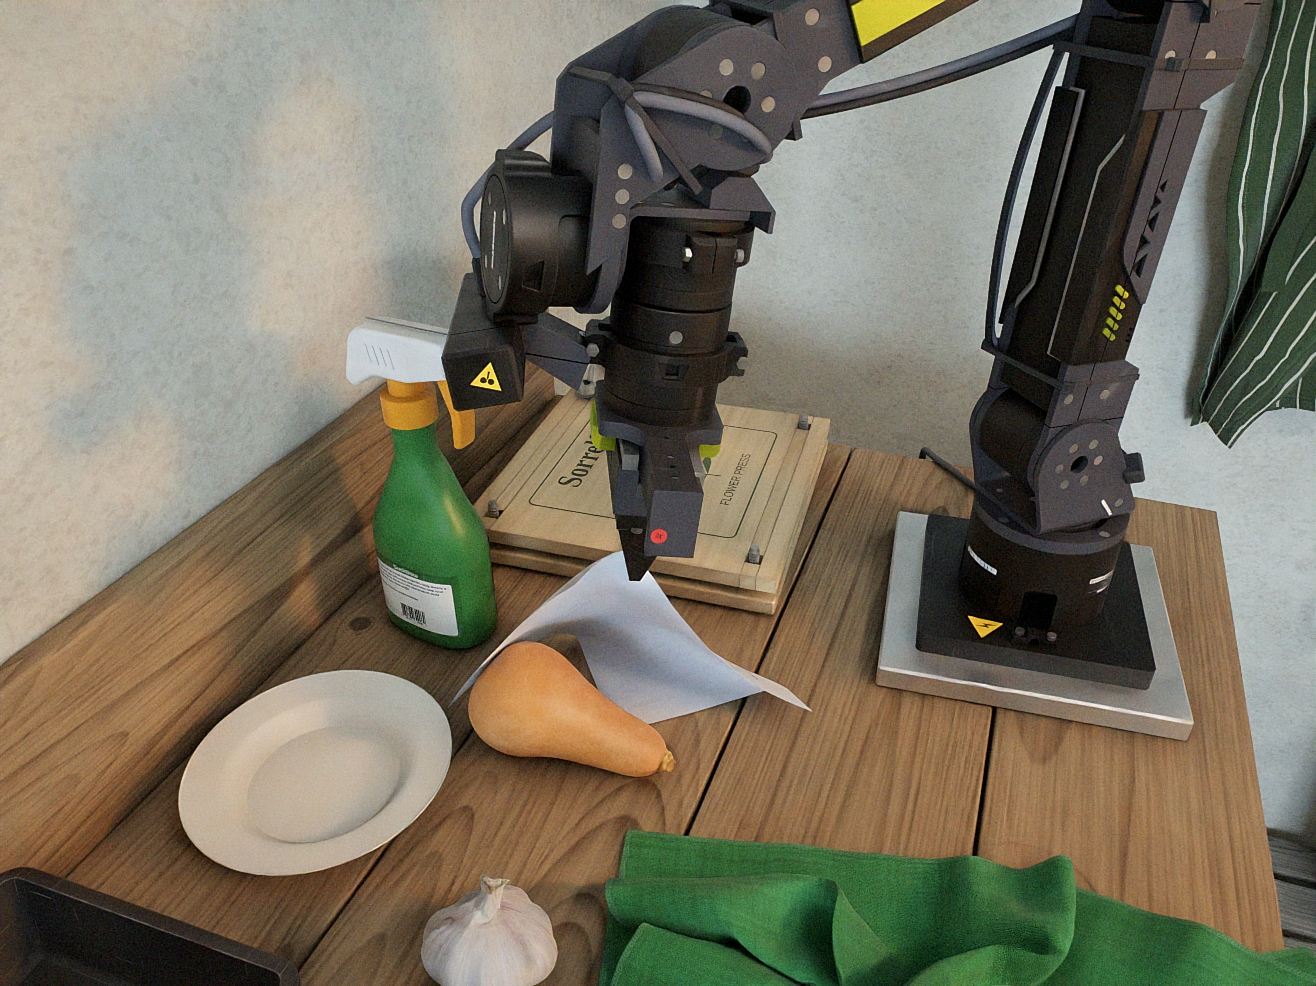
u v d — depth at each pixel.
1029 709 0.618
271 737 0.594
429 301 0.789
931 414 1.292
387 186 0.710
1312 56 0.886
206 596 0.587
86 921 0.463
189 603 0.575
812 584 0.731
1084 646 0.625
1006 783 0.575
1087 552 0.607
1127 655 0.618
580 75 0.412
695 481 0.424
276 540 0.636
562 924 0.501
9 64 0.440
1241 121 1.006
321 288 0.664
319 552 0.681
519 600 0.718
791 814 0.557
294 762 0.585
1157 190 0.496
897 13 0.402
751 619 0.699
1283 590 1.241
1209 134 1.022
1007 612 0.643
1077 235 0.528
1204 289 1.098
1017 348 0.585
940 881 0.515
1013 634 0.630
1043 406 0.571
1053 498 0.589
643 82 0.381
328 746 0.596
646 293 0.444
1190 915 0.503
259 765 0.583
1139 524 0.794
